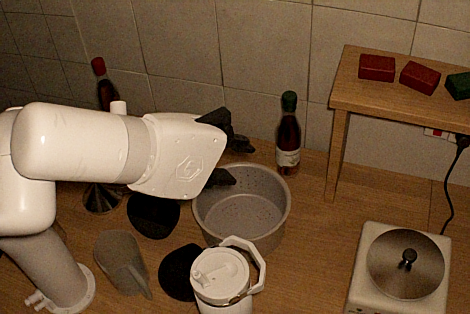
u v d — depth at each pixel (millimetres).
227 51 1050
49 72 1297
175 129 519
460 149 899
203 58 1088
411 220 1006
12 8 1149
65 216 1064
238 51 1040
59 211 1074
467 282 893
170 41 1080
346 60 875
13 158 433
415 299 745
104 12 1074
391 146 1044
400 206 1033
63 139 423
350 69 857
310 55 990
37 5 1115
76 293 884
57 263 802
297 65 1018
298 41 971
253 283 932
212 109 1204
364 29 898
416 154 1036
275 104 1123
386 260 793
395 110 780
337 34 927
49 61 1261
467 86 772
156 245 1003
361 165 1119
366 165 1115
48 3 1099
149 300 916
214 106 1193
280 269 950
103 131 458
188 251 882
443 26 831
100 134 455
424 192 1054
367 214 1026
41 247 745
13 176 459
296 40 970
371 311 775
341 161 1026
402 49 901
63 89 1333
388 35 889
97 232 1031
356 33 911
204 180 590
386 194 1058
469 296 871
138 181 523
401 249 804
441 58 883
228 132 593
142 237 1018
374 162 1099
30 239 708
